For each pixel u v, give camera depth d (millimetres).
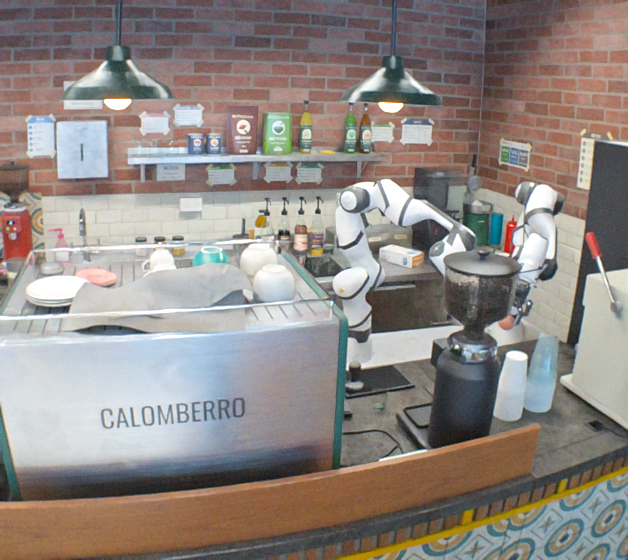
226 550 1054
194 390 1065
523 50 3239
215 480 1120
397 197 2054
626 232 1824
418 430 1475
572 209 2909
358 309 2200
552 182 3065
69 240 3066
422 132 3608
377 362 2251
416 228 3513
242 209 3348
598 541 1582
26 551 938
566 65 2892
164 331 1036
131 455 1051
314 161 3429
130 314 1008
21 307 1094
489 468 1256
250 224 3381
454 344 1335
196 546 1052
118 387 1016
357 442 1475
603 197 1930
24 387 958
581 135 2816
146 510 1000
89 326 1007
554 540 1489
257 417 1119
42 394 971
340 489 1129
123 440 1039
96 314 989
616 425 1505
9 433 964
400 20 3416
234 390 1091
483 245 3560
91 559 981
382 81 1321
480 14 3577
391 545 1260
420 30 3467
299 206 3454
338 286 2144
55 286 1172
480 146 3747
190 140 3043
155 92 1135
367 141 3358
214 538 1061
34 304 1116
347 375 1840
